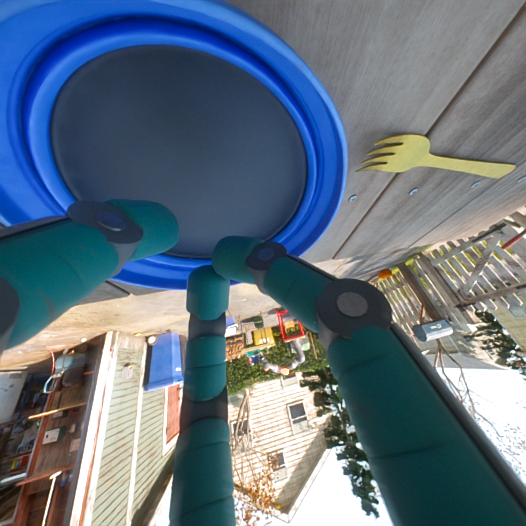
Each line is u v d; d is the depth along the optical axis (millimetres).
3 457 4328
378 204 184
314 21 70
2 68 53
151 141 89
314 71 83
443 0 73
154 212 61
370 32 76
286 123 97
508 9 80
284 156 112
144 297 2028
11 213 80
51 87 63
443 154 144
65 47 57
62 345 2824
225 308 86
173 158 98
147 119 82
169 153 95
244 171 114
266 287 62
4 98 60
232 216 144
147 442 3106
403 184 165
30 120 68
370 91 95
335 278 52
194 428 63
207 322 80
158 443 3408
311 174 121
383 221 214
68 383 2831
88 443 2155
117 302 1986
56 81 62
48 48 57
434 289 2737
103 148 88
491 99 114
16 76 59
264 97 85
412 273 3042
